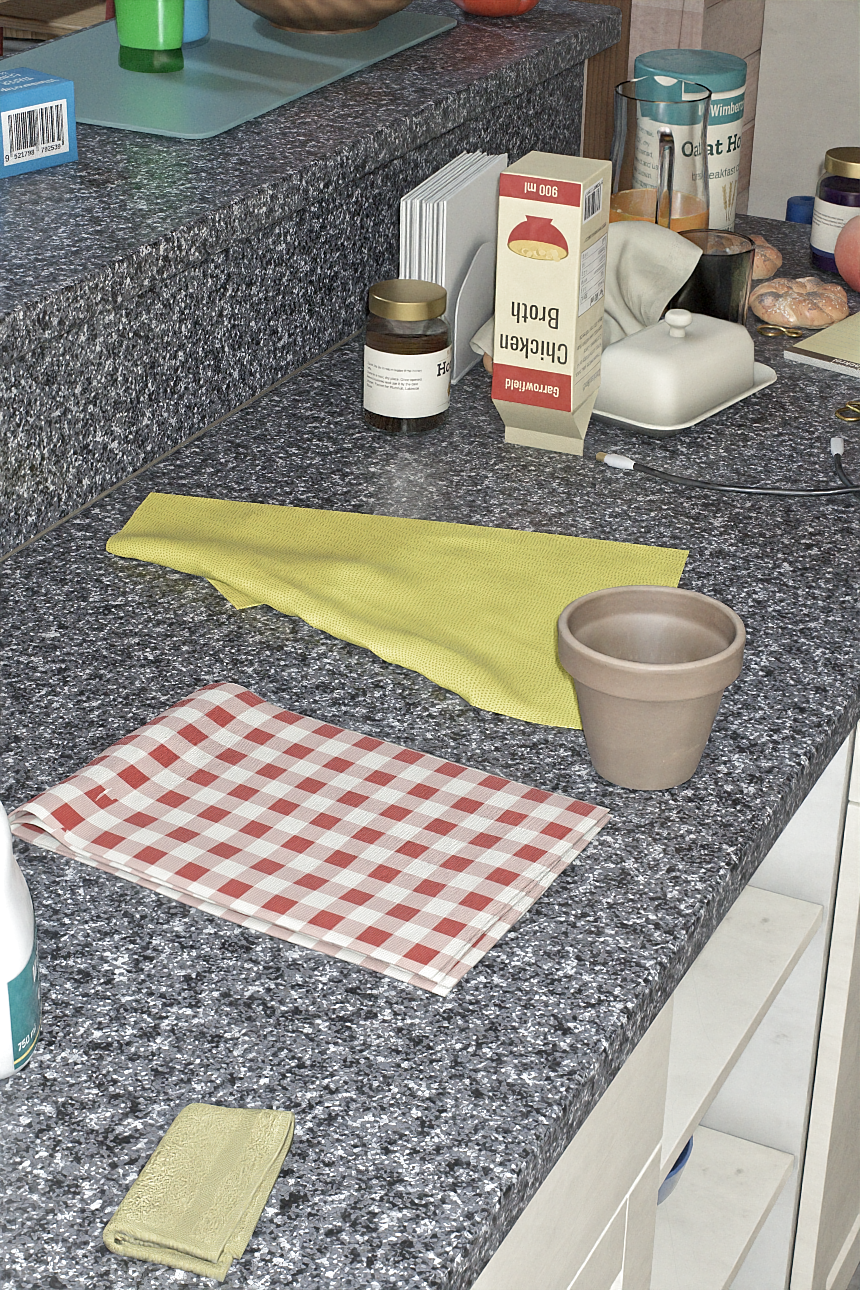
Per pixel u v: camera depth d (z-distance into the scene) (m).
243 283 1.930
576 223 1.769
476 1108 1.148
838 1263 2.136
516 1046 1.193
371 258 2.135
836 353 2.092
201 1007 1.217
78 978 1.238
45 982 1.234
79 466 1.765
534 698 1.518
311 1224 1.071
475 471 1.856
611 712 1.387
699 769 1.446
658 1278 1.815
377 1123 1.136
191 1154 1.090
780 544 1.745
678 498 1.817
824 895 1.832
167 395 1.859
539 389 1.841
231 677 1.541
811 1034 1.893
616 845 1.366
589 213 1.781
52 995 1.224
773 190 4.026
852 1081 2.015
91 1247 1.054
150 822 1.366
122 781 1.394
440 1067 1.176
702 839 1.373
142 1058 1.178
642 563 1.707
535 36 2.346
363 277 2.129
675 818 1.394
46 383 1.700
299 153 1.946
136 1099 1.149
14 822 1.353
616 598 1.448
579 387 1.844
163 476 1.835
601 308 1.856
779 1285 2.017
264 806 1.386
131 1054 1.180
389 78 2.180
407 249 1.981
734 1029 1.689
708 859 1.354
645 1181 1.421
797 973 1.874
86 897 1.306
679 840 1.372
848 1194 2.122
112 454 1.804
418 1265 1.048
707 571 1.700
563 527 1.764
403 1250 1.057
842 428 1.954
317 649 1.579
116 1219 1.046
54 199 1.816
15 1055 1.152
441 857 1.340
